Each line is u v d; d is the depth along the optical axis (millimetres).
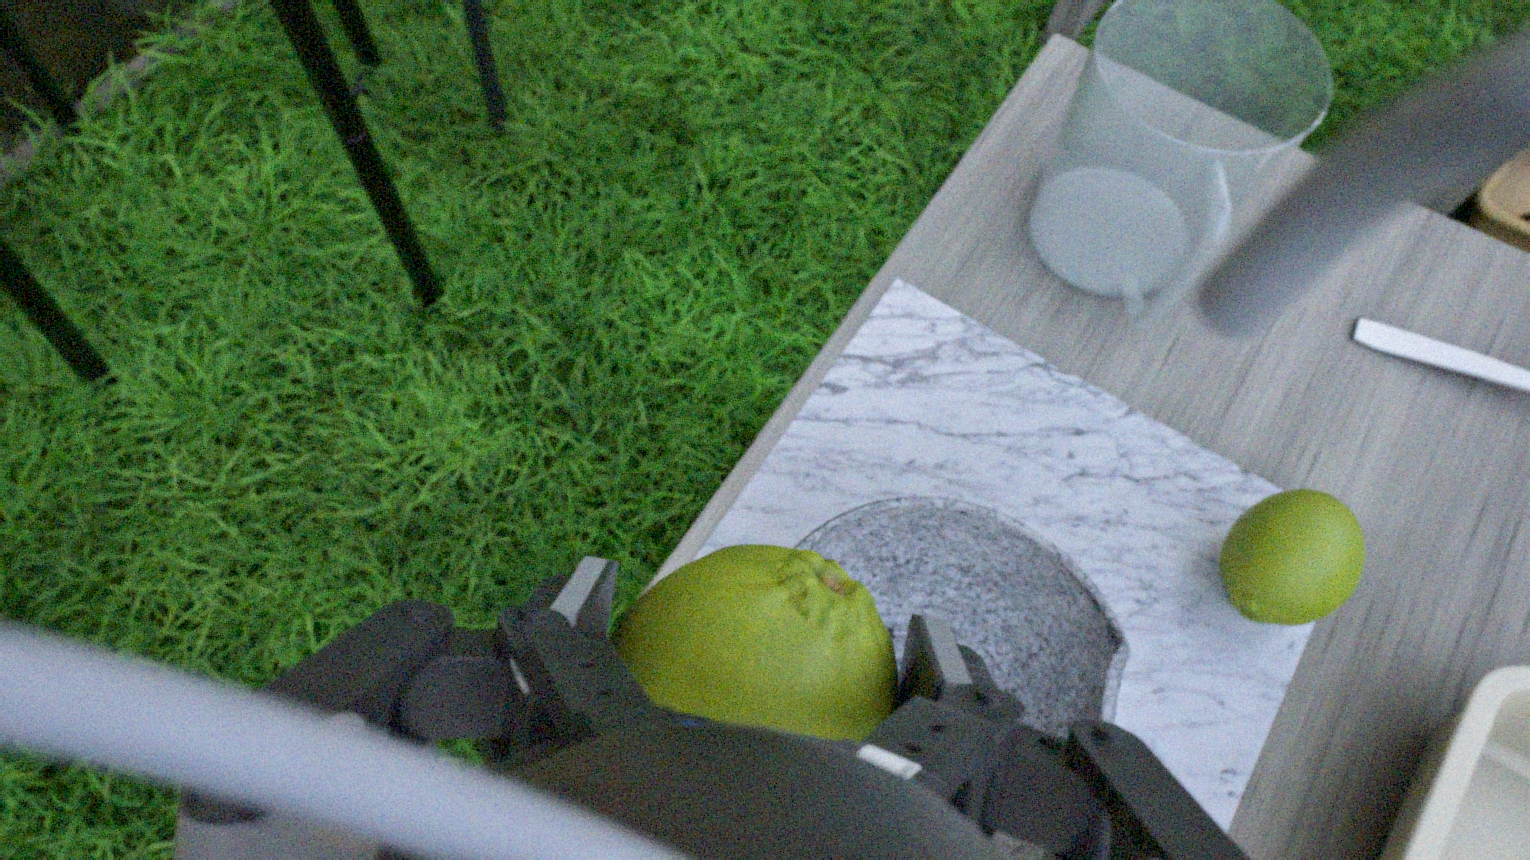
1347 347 625
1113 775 161
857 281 1509
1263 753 520
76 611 1265
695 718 161
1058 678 482
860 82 1664
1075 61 717
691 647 205
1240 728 524
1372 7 1776
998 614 500
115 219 1501
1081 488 577
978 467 580
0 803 1179
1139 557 561
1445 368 621
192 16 1708
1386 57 1763
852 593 215
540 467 1367
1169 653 539
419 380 1406
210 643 1255
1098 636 458
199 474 1358
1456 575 565
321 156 1553
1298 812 509
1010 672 498
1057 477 580
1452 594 561
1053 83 708
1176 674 535
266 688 146
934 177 1596
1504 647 549
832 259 1522
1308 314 634
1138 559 561
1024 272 640
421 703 176
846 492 570
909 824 91
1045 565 471
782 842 81
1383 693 536
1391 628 551
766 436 584
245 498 1322
